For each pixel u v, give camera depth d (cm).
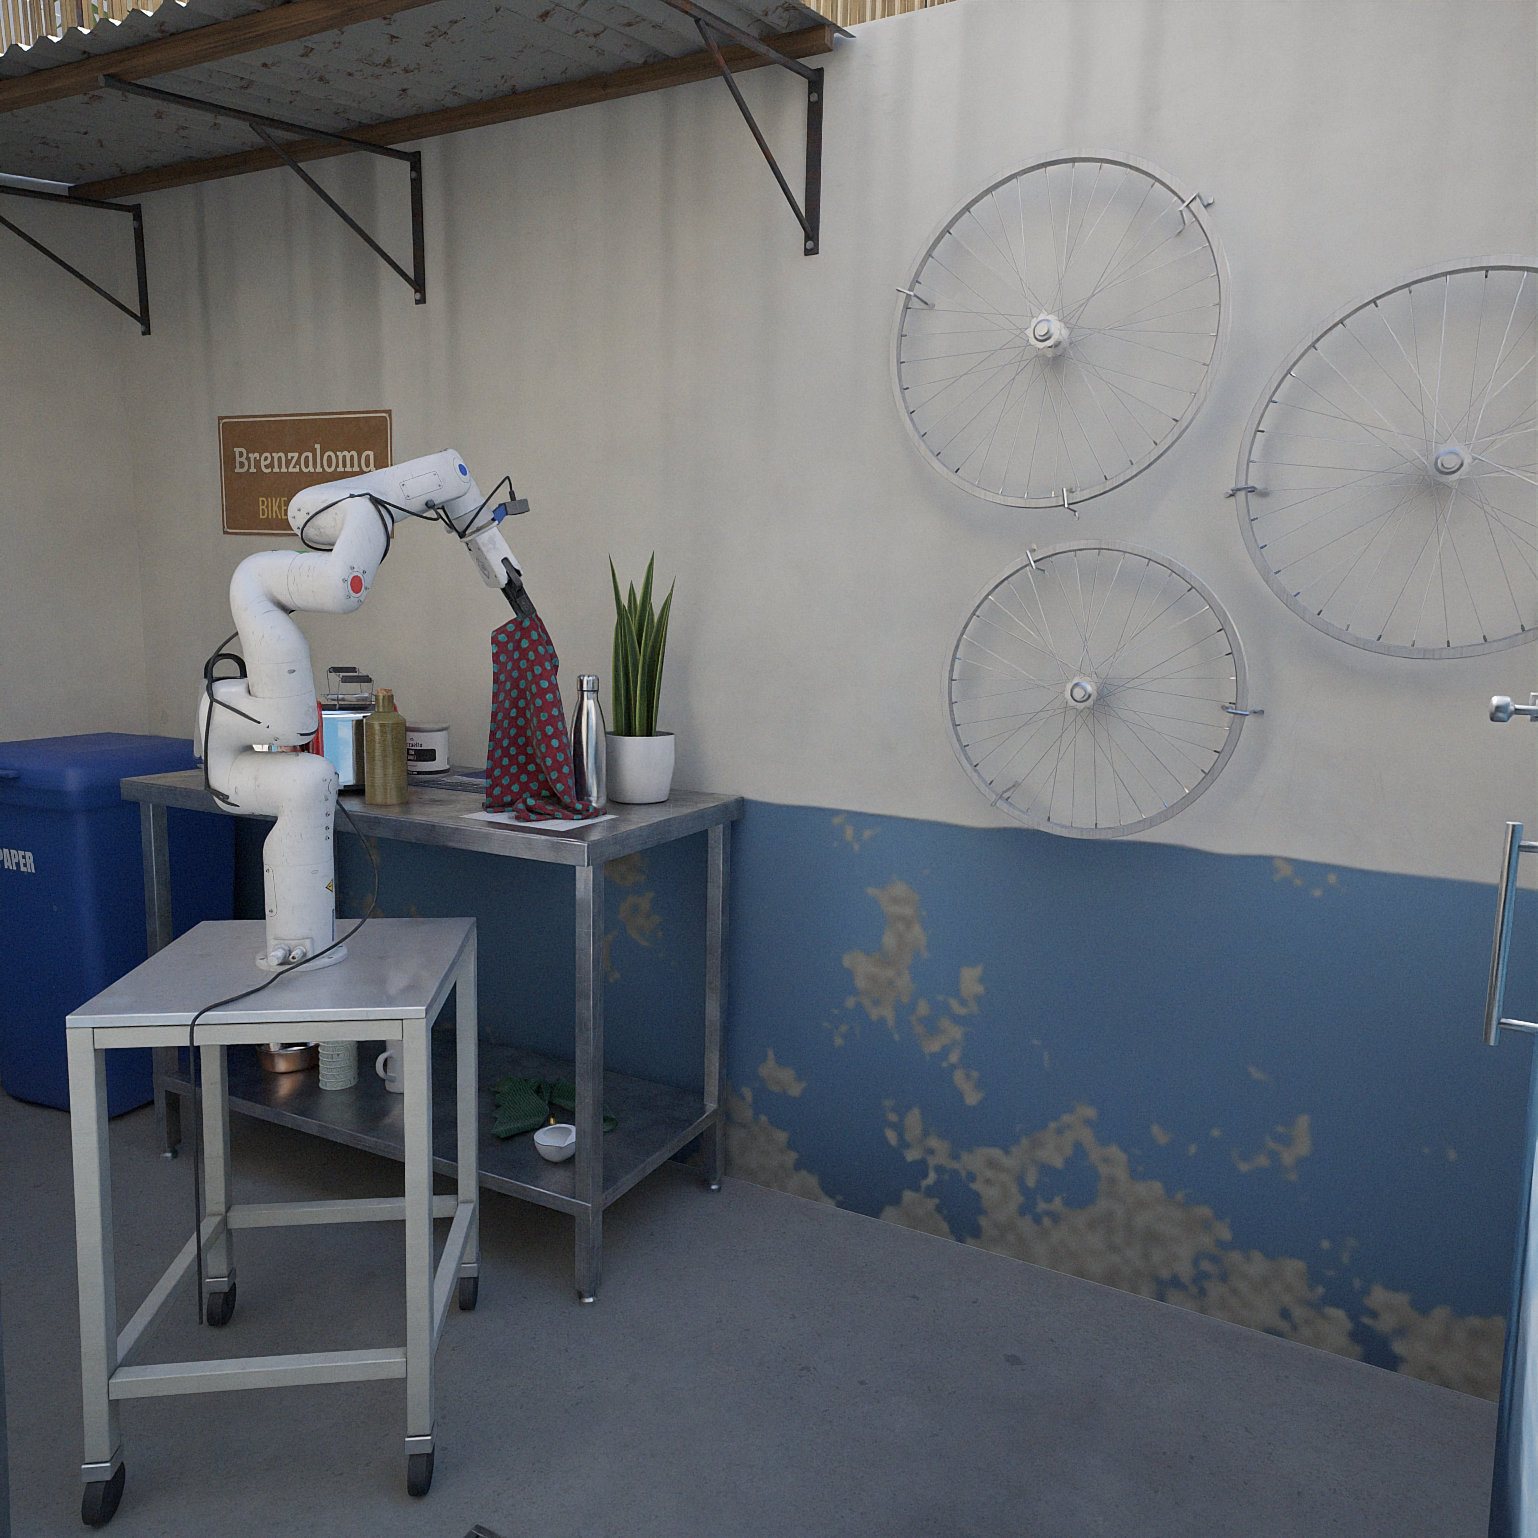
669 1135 227.0
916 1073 227.3
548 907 265.4
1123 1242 212.2
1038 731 208.2
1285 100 179.9
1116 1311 207.3
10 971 272.4
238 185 282.9
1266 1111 198.0
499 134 246.7
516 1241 224.8
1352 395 180.0
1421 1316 191.0
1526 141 167.2
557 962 266.1
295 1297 206.6
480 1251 221.3
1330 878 189.1
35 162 272.0
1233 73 182.7
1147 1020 205.3
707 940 236.9
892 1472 168.0
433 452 265.3
